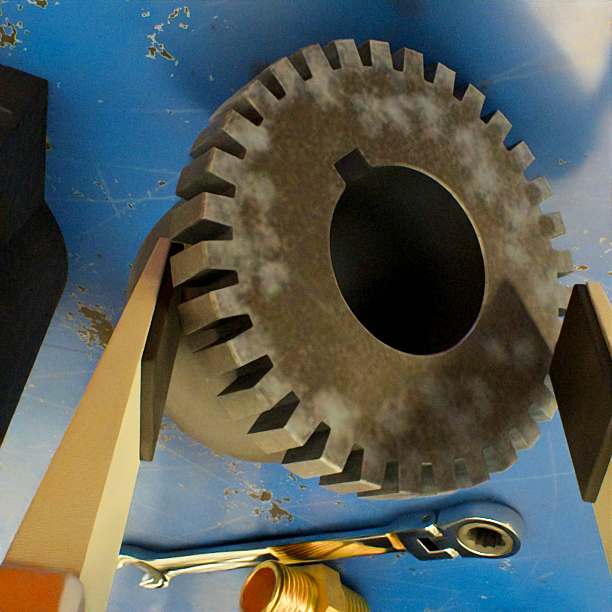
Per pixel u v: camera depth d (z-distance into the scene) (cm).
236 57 20.1
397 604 33.7
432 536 29.2
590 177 19.9
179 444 30.3
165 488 32.3
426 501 29.1
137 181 23.2
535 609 31.7
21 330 23.1
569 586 30.3
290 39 19.5
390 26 18.7
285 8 19.0
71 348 28.3
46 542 11.3
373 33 18.9
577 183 20.1
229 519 32.7
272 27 19.4
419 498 29.1
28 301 23.4
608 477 15.3
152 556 35.2
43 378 29.7
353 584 33.6
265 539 33.0
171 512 33.3
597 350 15.8
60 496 11.9
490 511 28.0
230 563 33.8
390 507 29.8
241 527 32.8
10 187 21.8
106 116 22.0
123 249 24.9
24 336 23.2
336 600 31.7
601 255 21.2
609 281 21.7
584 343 16.4
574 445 16.4
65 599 10.4
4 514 36.4
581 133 19.3
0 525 37.1
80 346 28.2
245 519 32.4
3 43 21.4
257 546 32.7
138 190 23.4
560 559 29.5
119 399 13.5
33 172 22.9
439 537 29.1
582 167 19.8
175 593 37.4
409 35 18.8
